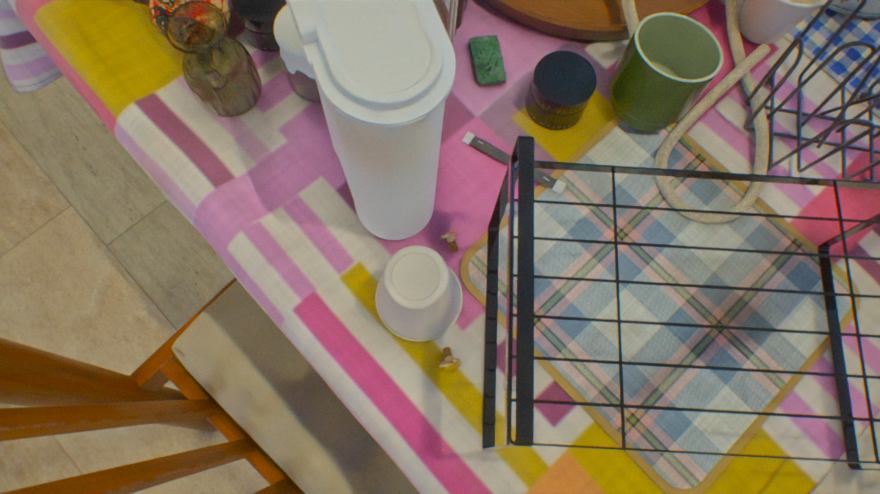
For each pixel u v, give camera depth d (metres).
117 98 0.639
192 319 0.908
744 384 0.577
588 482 0.551
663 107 0.597
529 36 0.685
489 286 0.596
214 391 0.833
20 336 1.331
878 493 0.553
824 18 0.702
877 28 0.701
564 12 0.680
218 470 1.265
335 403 0.819
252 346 0.838
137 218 1.416
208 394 0.877
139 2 0.682
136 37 0.669
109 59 0.654
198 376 0.840
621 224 0.620
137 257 1.390
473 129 0.649
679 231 0.620
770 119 0.647
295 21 0.402
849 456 0.560
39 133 1.470
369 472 0.796
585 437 0.562
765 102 0.601
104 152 1.461
